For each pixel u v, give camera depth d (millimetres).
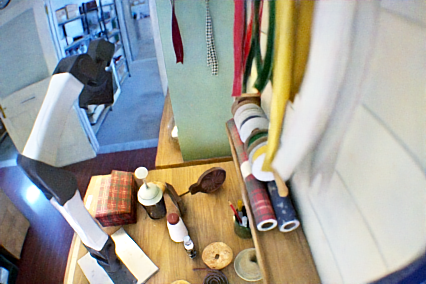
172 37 659
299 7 214
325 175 242
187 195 848
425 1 76
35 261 1385
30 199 1959
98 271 588
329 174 230
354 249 233
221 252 640
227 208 790
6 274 1087
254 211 424
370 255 198
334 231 289
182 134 985
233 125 642
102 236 516
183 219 765
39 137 325
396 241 156
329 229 305
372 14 121
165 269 619
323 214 325
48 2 1345
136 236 714
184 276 600
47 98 351
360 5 120
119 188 773
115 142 2673
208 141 1026
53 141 356
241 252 632
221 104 909
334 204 290
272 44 333
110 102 581
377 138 190
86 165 2368
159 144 1203
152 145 2562
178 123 946
